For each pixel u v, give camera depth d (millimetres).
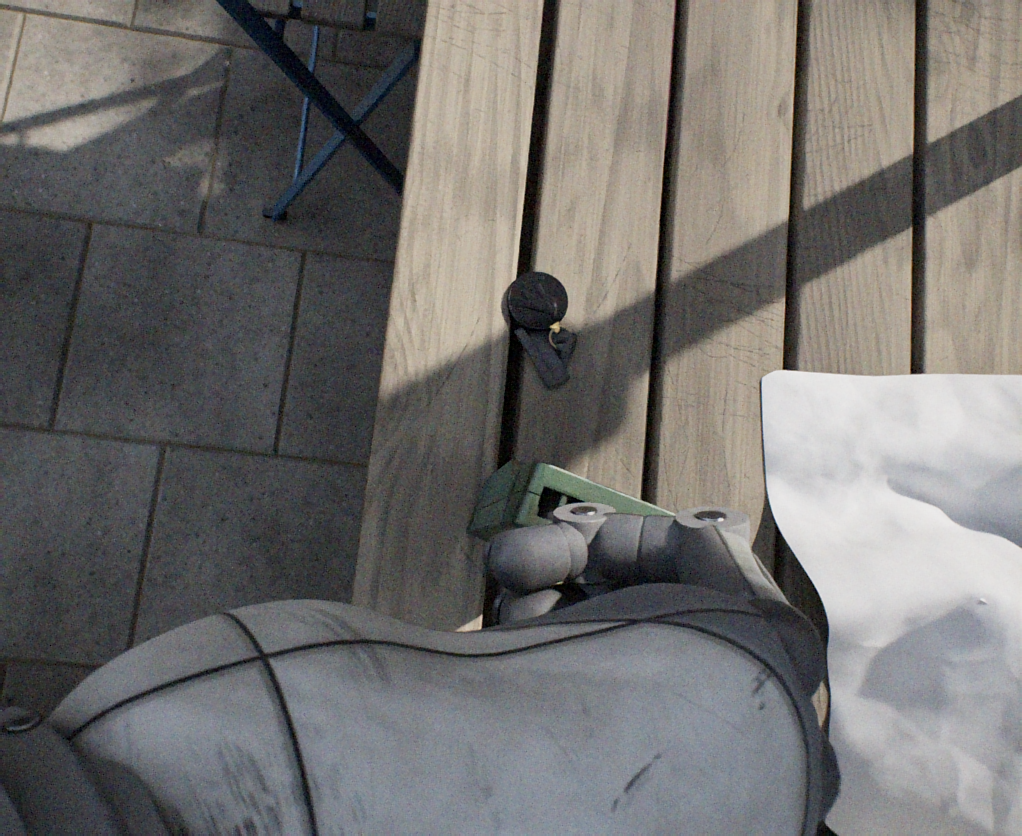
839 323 441
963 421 416
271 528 1103
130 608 1066
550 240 428
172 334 1128
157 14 1198
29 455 1081
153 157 1164
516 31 444
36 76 1162
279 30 744
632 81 449
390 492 397
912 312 458
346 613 105
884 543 393
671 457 418
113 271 1132
